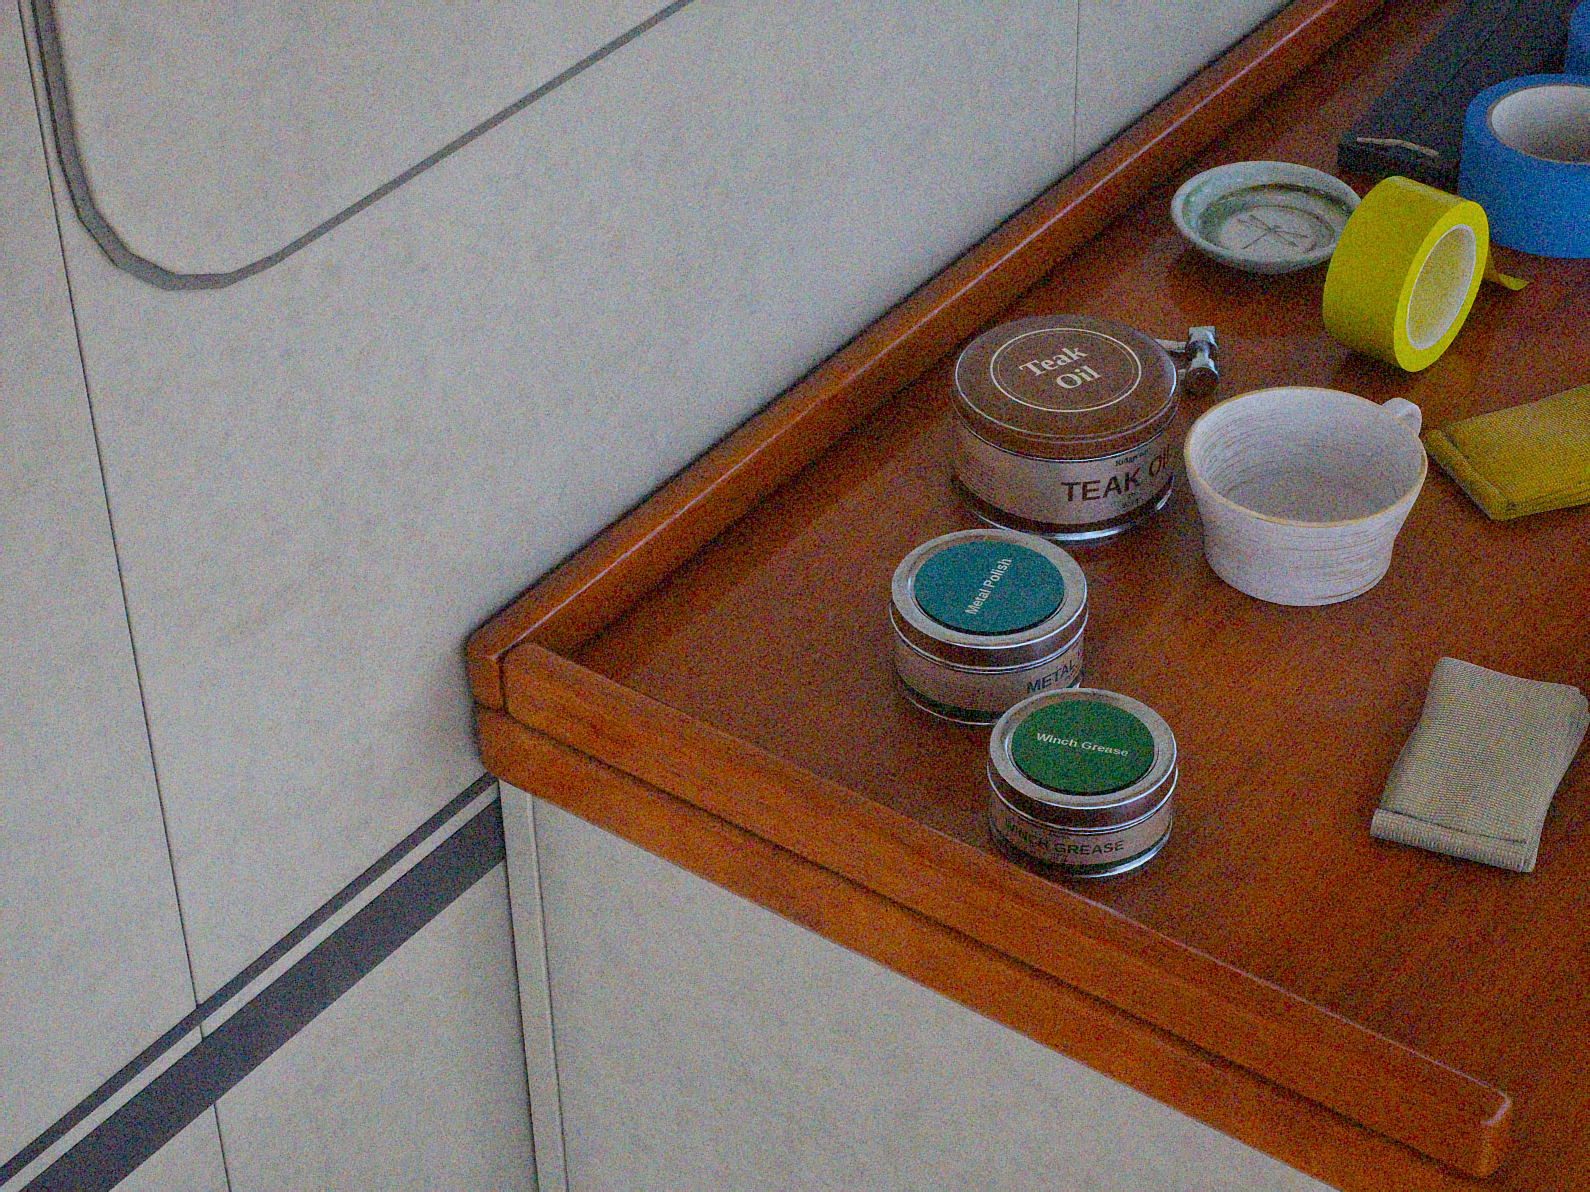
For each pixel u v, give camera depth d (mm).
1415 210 1575
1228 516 1452
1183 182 1764
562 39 1323
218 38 1165
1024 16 1624
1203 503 1466
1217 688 1432
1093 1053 1298
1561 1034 1265
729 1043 1471
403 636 1387
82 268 1159
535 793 1440
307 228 1238
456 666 1426
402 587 1375
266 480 1280
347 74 1226
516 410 1396
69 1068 1308
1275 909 1323
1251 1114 1260
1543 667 1438
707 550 1518
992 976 1312
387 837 1429
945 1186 1427
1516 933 1309
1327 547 1446
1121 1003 1273
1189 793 1379
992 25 1602
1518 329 1646
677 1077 1510
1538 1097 1240
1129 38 1718
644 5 1360
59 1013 1291
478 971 1525
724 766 1351
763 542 1522
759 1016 1447
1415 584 1486
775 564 1509
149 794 1289
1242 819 1365
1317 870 1340
